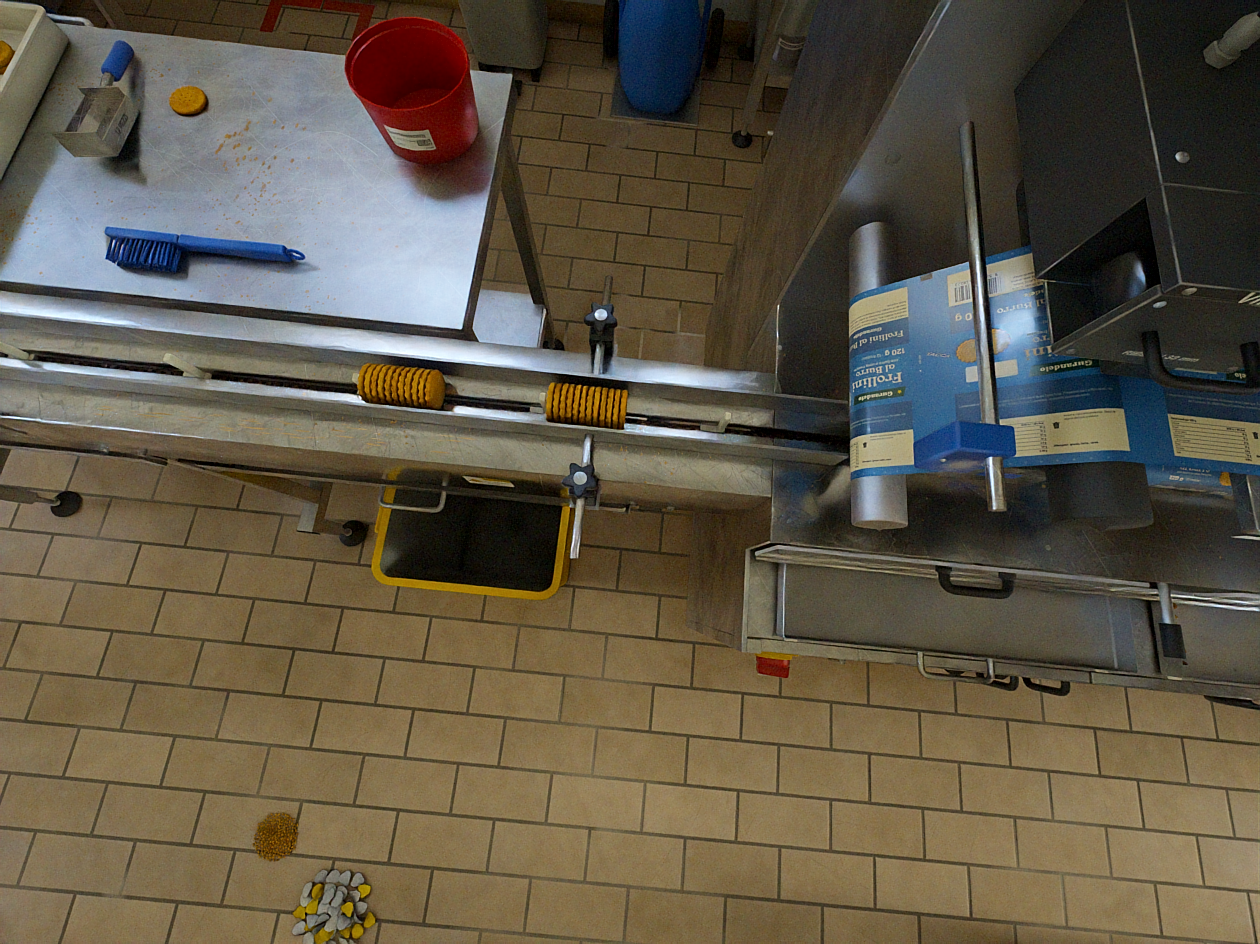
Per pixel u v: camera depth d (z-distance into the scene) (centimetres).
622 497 77.2
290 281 72.1
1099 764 143.9
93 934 125.8
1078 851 138.3
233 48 81.9
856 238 56.1
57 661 140.5
